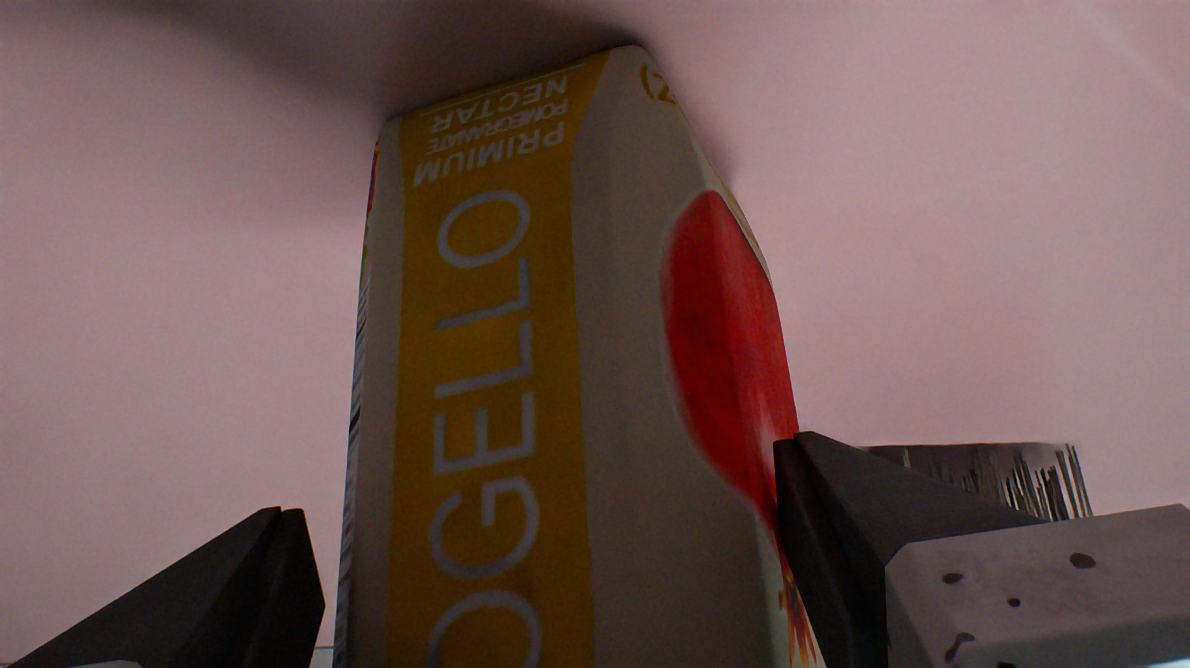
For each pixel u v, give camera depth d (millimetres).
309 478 229
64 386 180
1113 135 140
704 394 94
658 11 113
